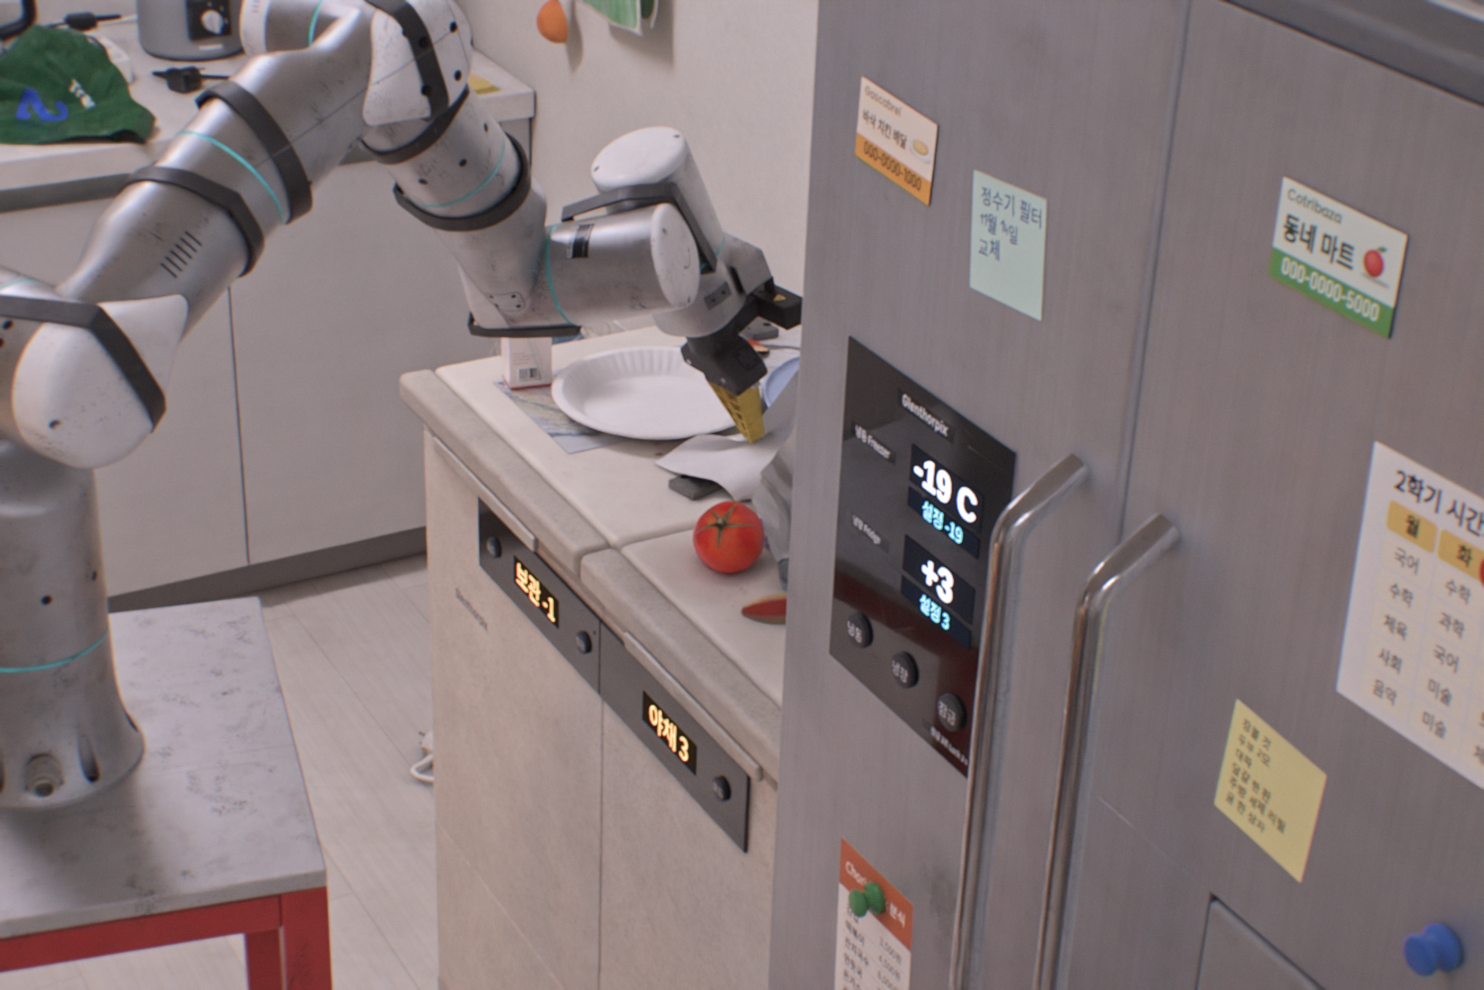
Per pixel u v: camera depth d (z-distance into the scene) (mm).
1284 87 1241
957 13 1481
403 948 3302
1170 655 1425
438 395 2660
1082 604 1391
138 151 3581
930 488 1618
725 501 2330
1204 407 1349
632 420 2620
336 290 3865
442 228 2168
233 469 3910
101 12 4067
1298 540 1303
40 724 1905
